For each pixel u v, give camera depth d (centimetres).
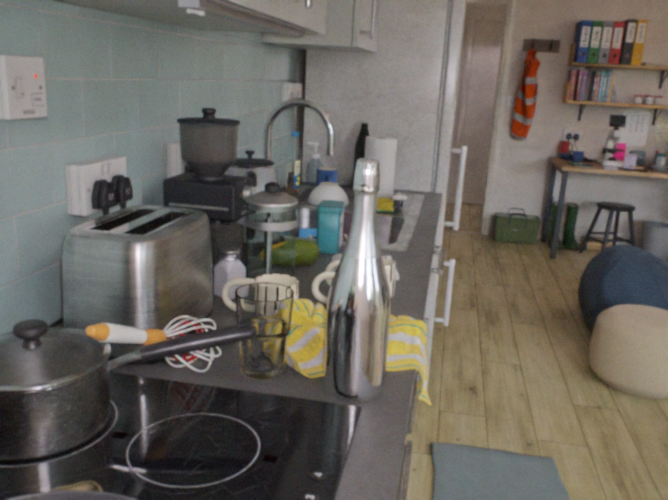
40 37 97.2
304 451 74.0
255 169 149.7
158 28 134.4
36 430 68.8
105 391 75.8
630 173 482.7
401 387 91.9
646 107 512.6
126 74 123.4
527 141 559.0
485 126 703.1
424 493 214.1
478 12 674.5
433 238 179.7
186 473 68.9
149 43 131.2
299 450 74.2
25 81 89.7
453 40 239.6
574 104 544.2
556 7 527.4
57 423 69.8
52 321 107.5
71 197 107.6
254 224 120.6
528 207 573.4
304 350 99.2
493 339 346.1
